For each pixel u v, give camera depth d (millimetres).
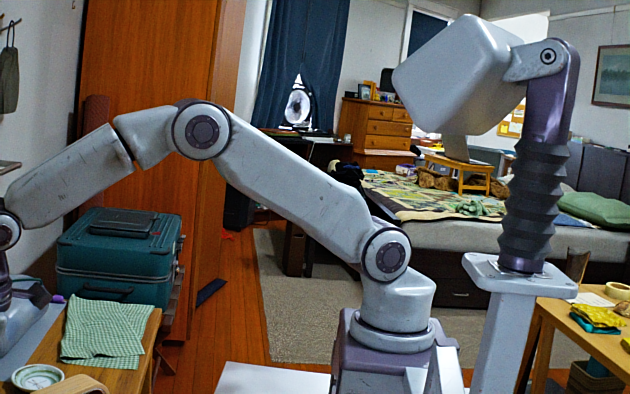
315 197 724
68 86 2373
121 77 2478
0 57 1540
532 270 343
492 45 314
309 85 6110
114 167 620
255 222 5567
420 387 708
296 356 2892
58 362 1083
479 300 3839
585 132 5285
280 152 691
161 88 2515
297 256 4086
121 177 630
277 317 3358
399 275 797
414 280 810
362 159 6159
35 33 1862
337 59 6287
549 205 335
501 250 354
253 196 692
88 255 1836
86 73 2451
